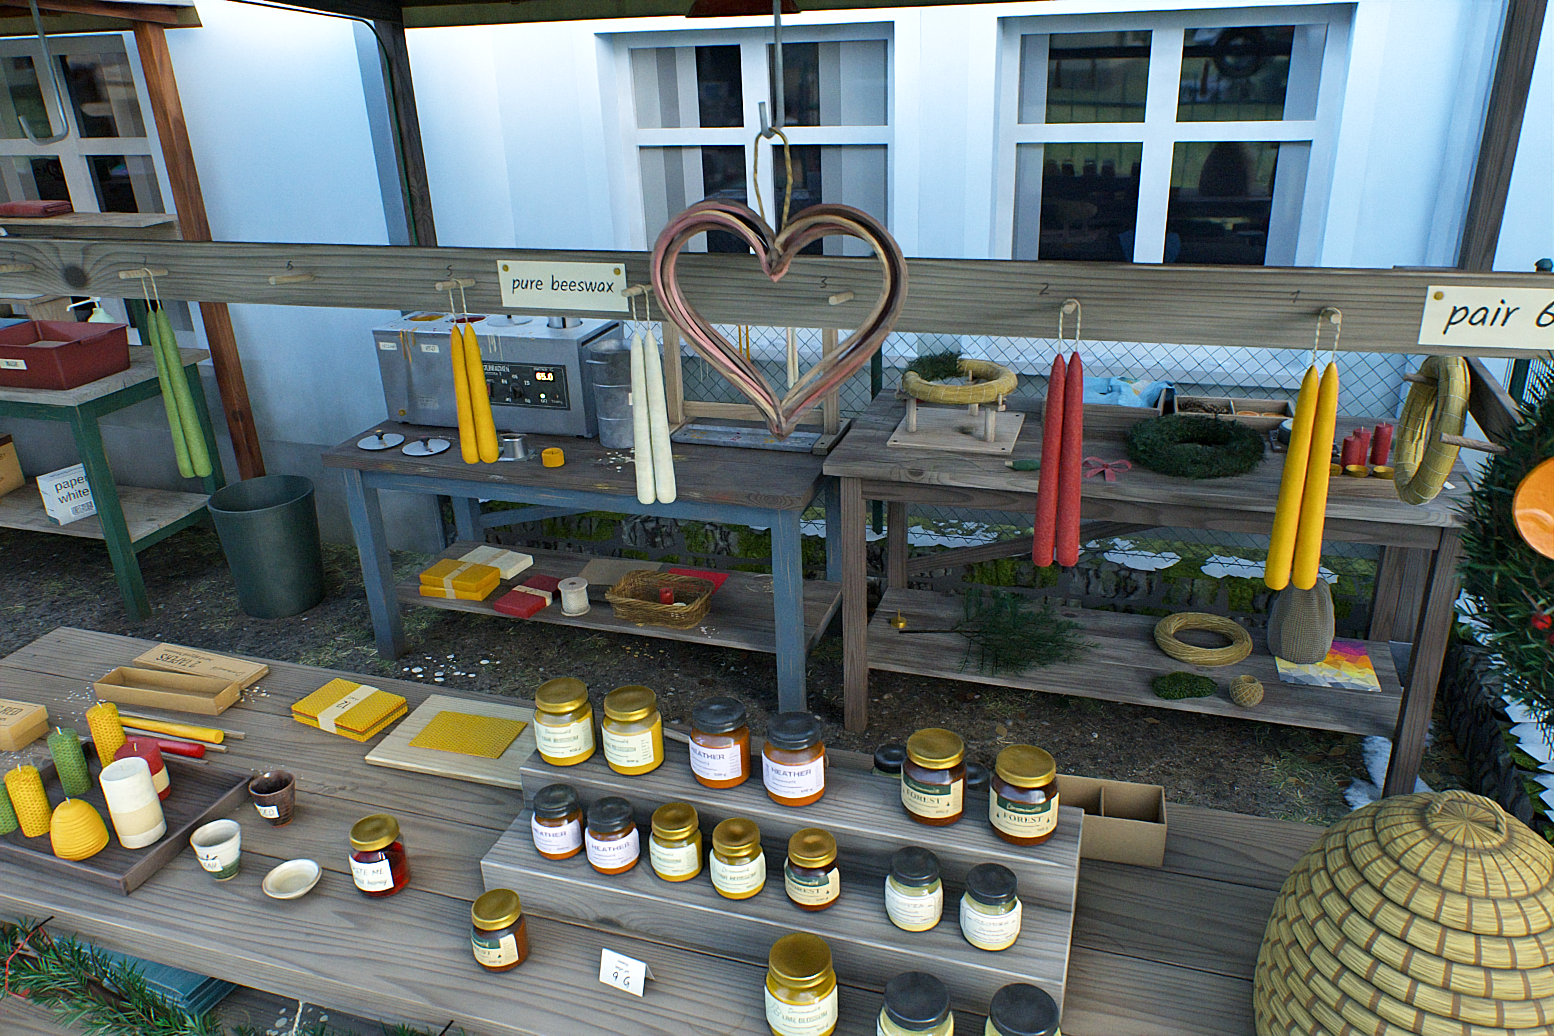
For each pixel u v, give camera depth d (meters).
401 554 4.435
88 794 1.737
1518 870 1.058
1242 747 3.077
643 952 1.404
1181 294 1.016
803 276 1.120
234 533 3.828
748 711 3.330
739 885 1.378
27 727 1.869
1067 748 3.103
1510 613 0.636
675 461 3.216
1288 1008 1.160
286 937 1.450
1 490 4.342
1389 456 2.775
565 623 3.479
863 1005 1.315
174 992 1.937
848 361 0.698
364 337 4.135
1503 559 0.622
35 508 4.214
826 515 3.559
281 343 4.265
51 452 4.874
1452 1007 1.033
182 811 1.690
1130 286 1.027
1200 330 1.023
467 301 1.252
